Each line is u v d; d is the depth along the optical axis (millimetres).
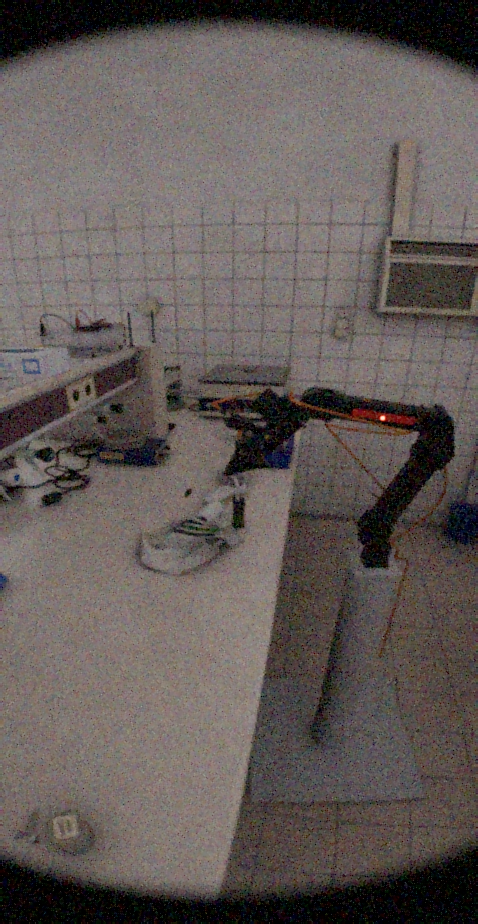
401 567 2350
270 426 914
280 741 1411
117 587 971
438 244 1942
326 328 2298
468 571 2304
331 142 1880
